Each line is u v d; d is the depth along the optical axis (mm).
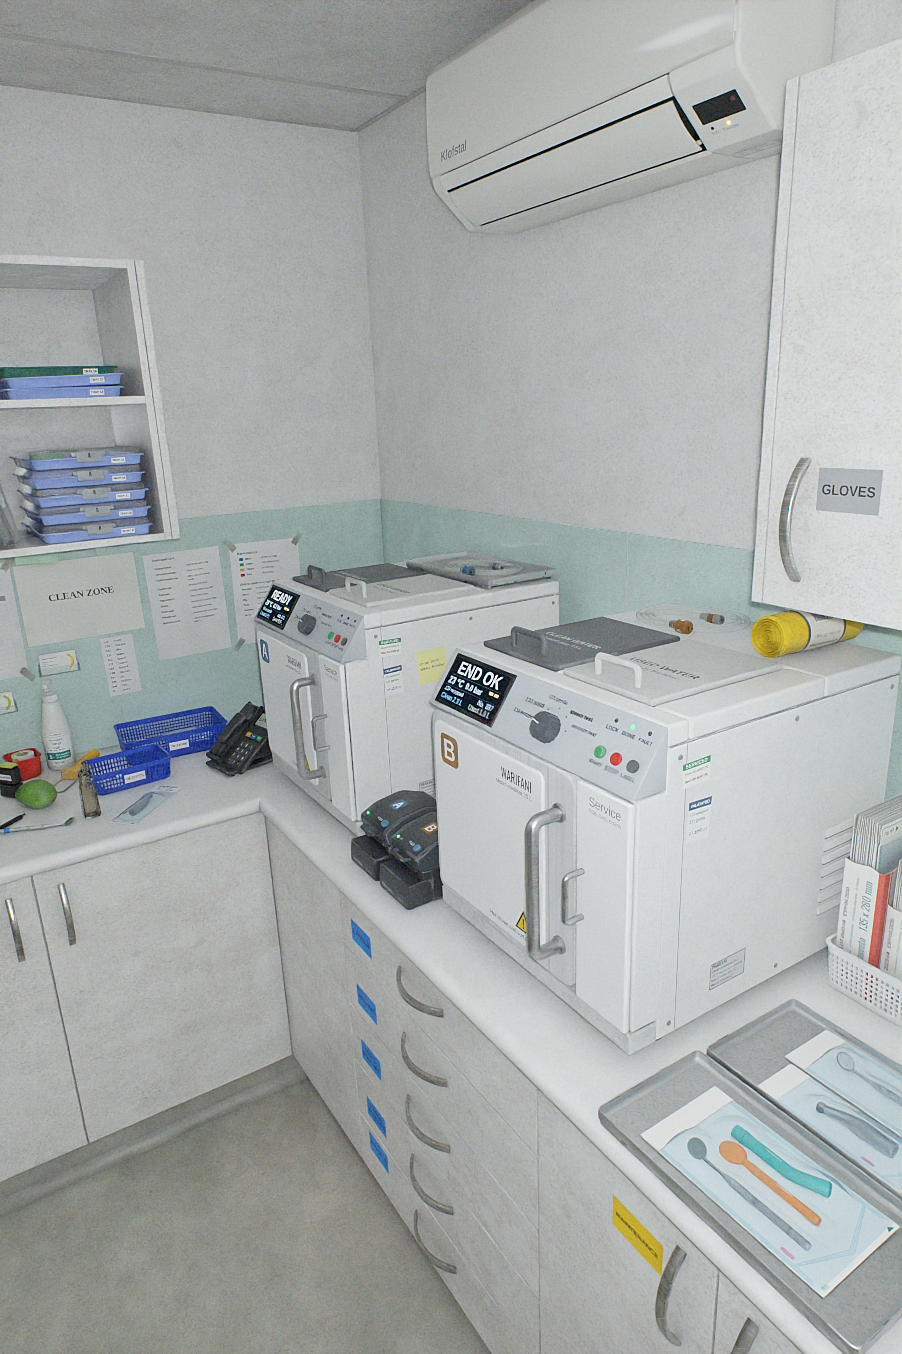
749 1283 903
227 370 2365
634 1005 1156
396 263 2365
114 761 2227
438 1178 1617
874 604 1023
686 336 1587
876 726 1308
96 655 2356
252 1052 2245
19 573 2206
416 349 2365
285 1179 2094
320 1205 2022
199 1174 2118
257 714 2299
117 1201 2055
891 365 951
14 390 1804
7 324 2062
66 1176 2114
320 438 2552
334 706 1753
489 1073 1353
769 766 1188
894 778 1402
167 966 2058
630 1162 1049
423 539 2522
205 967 2112
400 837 1631
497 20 1741
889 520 987
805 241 1007
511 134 1567
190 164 2197
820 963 1389
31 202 2038
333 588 1939
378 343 2531
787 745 1199
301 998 2145
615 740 1113
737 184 1438
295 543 2582
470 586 1893
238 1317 1779
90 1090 2028
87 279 1966
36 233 2058
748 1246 925
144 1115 2120
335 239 2436
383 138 2299
